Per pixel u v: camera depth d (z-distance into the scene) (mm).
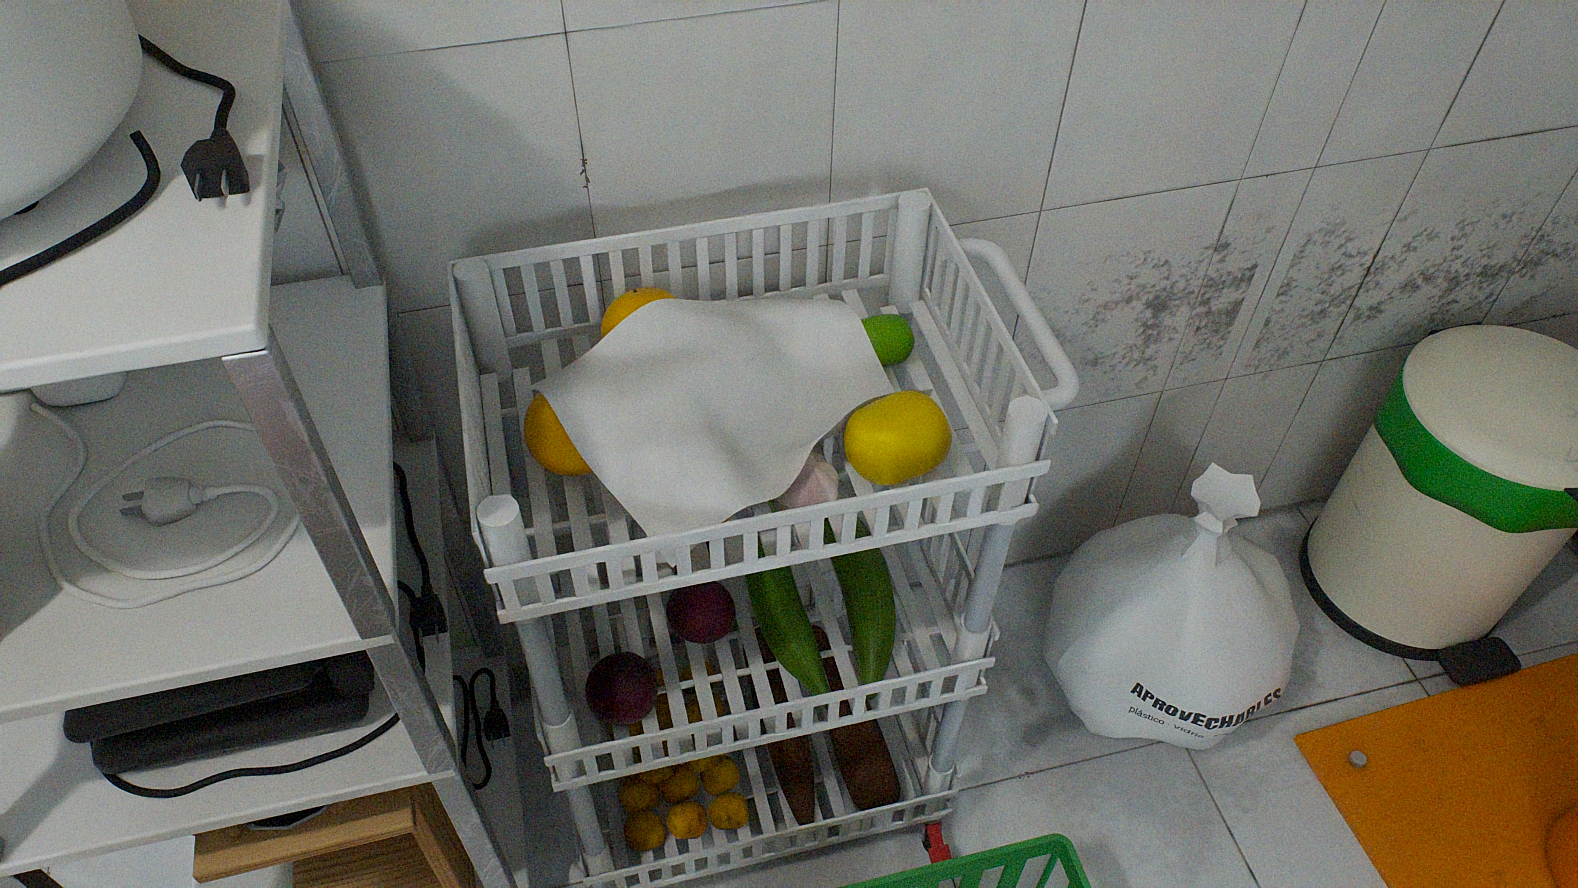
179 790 846
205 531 774
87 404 852
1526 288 1403
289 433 581
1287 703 1441
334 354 887
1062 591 1357
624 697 1013
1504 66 1124
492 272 923
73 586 738
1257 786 1369
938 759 1178
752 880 1295
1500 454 1229
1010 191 1088
